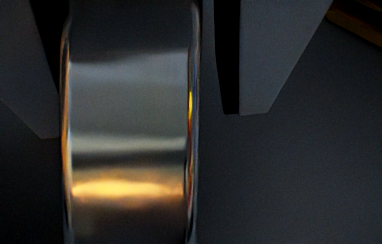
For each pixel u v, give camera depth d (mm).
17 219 189
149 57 117
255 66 132
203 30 217
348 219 189
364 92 207
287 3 120
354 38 215
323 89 207
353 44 214
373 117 203
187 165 119
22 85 130
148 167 119
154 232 122
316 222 189
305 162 197
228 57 131
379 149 198
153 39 117
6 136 200
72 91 117
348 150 198
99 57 117
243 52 129
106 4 118
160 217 121
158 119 118
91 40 117
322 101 205
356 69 210
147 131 118
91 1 118
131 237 123
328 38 215
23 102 134
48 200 191
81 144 118
